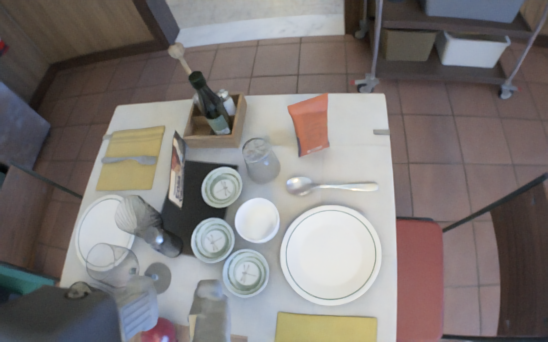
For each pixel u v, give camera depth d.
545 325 0.411
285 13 2.127
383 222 0.597
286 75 1.831
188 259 0.631
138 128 0.830
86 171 1.777
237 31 2.114
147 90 2.004
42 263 1.528
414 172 1.411
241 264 0.600
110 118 1.952
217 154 0.740
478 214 0.717
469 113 1.501
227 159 0.728
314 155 0.693
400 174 1.421
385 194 0.623
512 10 1.060
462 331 1.050
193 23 2.278
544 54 1.601
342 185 0.640
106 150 0.815
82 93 2.166
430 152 1.443
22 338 0.052
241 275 0.590
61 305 0.071
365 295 0.540
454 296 1.124
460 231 1.243
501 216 0.625
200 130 0.773
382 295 0.534
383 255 0.568
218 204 0.657
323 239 0.597
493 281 1.111
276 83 1.812
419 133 1.501
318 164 0.681
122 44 2.142
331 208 0.613
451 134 1.465
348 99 0.749
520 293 0.515
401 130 1.527
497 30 1.107
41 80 2.241
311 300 0.537
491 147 1.389
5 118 1.564
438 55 1.523
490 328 1.026
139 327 0.159
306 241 0.601
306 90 1.749
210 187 0.686
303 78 1.796
